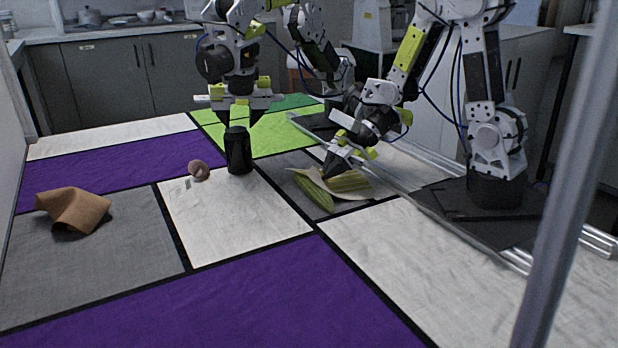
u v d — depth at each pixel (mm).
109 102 2844
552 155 2491
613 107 260
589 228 746
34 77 2575
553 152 2481
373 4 3253
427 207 825
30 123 1300
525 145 2613
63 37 2557
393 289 668
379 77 3394
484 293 653
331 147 968
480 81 721
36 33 2737
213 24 804
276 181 1017
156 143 1268
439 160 1023
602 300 631
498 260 717
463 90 2020
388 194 940
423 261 727
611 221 2161
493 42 725
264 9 850
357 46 3579
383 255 746
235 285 689
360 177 1017
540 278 329
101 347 585
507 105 766
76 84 2715
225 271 722
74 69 2676
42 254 785
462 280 681
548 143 2467
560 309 618
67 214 813
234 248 780
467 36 717
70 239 826
